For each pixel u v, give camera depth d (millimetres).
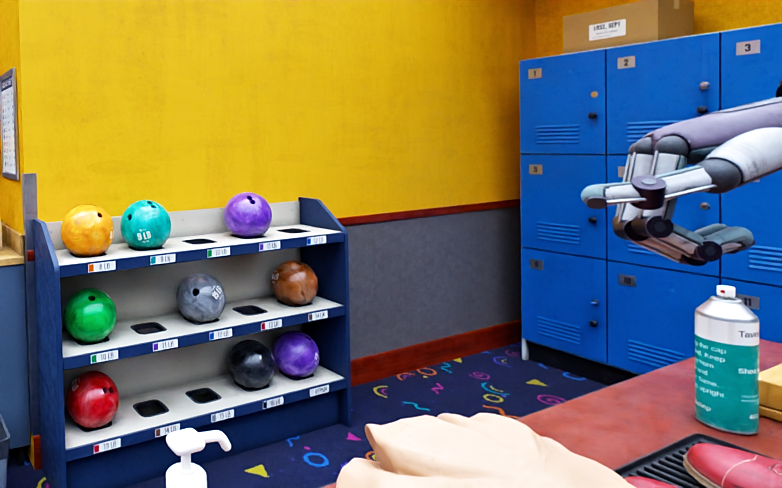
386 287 3046
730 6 2708
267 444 2409
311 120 2826
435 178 3188
